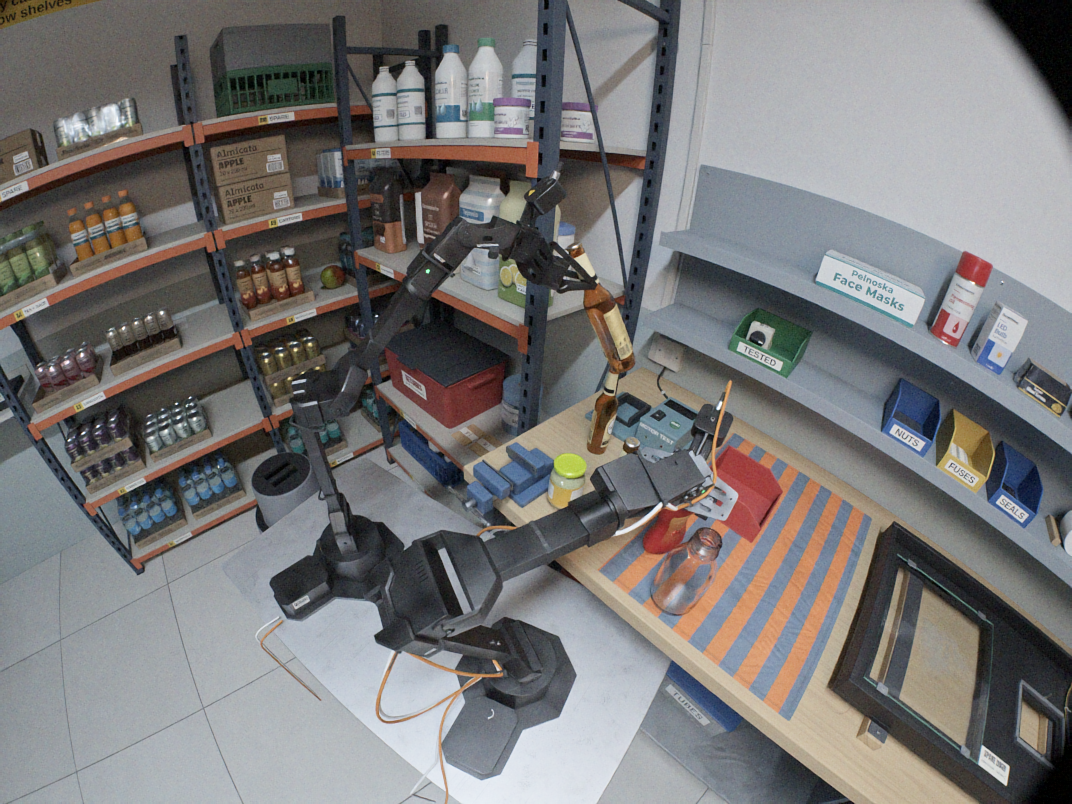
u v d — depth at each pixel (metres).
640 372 1.224
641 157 0.915
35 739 0.831
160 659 1.251
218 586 1.553
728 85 0.686
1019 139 0.281
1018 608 0.485
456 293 1.090
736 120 0.720
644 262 1.065
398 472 2.146
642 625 0.626
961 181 0.414
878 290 0.555
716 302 0.976
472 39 1.130
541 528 0.411
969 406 0.548
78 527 1.595
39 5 0.501
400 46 1.395
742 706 0.500
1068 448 0.308
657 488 0.411
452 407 1.562
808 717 0.455
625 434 0.970
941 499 0.657
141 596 1.454
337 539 0.737
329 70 1.165
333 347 2.172
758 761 0.880
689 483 0.423
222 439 1.591
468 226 0.495
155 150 1.133
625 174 1.016
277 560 0.852
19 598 1.283
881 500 0.793
